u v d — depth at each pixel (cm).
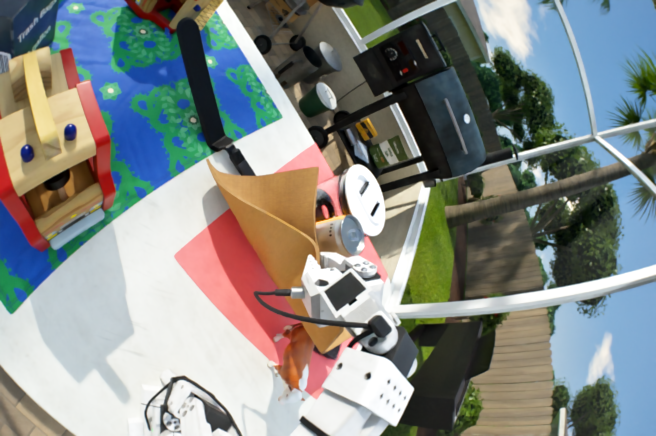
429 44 111.4
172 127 32.0
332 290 18.5
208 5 32.2
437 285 344.7
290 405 38.0
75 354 17.2
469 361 153.9
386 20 547.3
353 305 16.0
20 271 14.1
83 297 19.8
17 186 8.9
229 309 34.4
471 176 713.2
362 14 379.3
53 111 10.9
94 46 21.6
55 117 11.1
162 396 21.3
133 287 24.9
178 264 30.1
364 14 393.4
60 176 14.1
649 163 184.7
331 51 171.3
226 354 32.3
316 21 177.0
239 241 38.1
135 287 25.1
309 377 42.7
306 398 41.0
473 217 428.2
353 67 191.8
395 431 194.8
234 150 37.8
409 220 181.1
